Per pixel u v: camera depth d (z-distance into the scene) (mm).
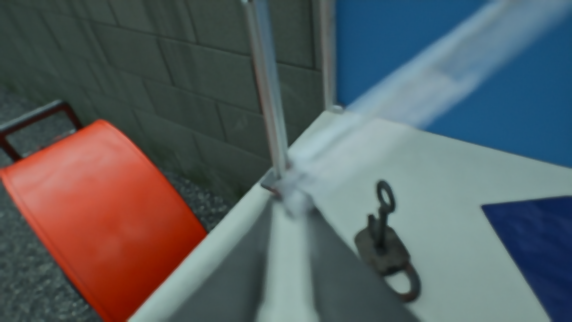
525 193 505
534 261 427
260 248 103
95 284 615
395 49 569
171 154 1649
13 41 1963
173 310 73
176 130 1463
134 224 665
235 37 922
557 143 518
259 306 83
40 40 1724
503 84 509
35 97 2410
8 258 1507
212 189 1621
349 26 590
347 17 582
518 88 501
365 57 609
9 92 2726
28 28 1719
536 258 430
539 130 520
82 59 1574
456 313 394
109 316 618
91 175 692
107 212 658
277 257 475
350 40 605
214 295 78
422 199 519
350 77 652
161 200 696
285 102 963
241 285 82
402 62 576
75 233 629
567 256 427
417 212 502
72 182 680
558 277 410
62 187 672
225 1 866
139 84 1403
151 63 1250
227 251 100
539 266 422
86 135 791
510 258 435
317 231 115
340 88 682
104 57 1436
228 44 954
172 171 1775
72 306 1301
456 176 544
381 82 621
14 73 2345
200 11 939
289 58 857
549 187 507
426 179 547
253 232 114
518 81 496
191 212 710
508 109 527
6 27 1889
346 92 679
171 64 1179
